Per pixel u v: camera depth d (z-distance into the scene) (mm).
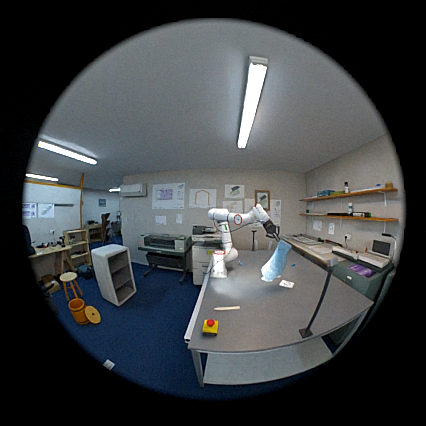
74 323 512
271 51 305
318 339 525
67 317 512
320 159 1672
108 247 1492
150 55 324
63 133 639
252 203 2645
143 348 682
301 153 1629
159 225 2835
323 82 381
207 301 712
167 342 852
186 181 2776
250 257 1534
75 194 1913
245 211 2658
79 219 2051
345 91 337
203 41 287
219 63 456
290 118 923
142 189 2689
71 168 1630
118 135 1140
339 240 1428
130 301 1416
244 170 2661
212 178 2723
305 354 430
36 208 842
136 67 382
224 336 419
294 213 2554
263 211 884
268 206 2601
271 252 1668
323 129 915
